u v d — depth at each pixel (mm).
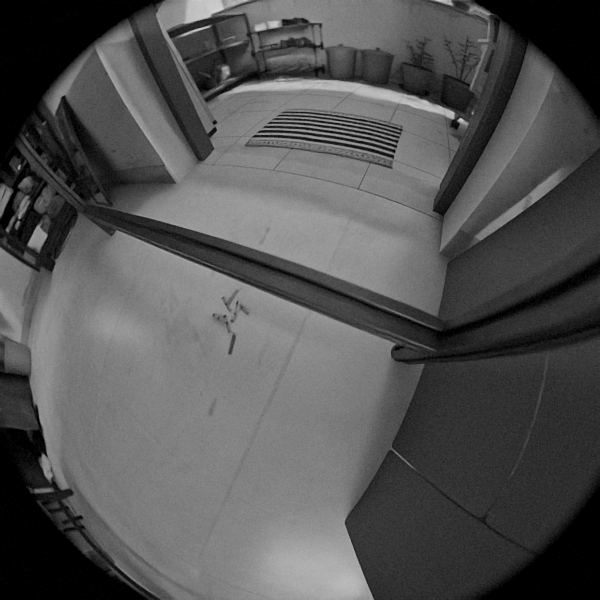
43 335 548
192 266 538
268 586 205
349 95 832
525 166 167
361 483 354
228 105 913
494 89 128
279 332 469
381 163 596
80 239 703
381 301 246
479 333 148
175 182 662
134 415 420
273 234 545
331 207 559
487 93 157
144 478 354
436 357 266
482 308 155
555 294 72
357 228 533
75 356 487
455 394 283
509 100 126
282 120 732
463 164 344
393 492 269
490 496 105
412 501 214
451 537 100
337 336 458
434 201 539
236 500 349
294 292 257
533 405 128
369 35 587
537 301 90
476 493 127
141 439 398
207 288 514
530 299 94
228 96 1000
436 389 340
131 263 572
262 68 1116
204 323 487
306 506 342
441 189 481
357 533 250
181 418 419
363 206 554
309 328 467
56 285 638
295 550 287
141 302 522
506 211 271
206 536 295
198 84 897
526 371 161
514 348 118
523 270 216
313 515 331
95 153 504
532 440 103
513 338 103
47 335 542
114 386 448
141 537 236
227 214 582
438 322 233
